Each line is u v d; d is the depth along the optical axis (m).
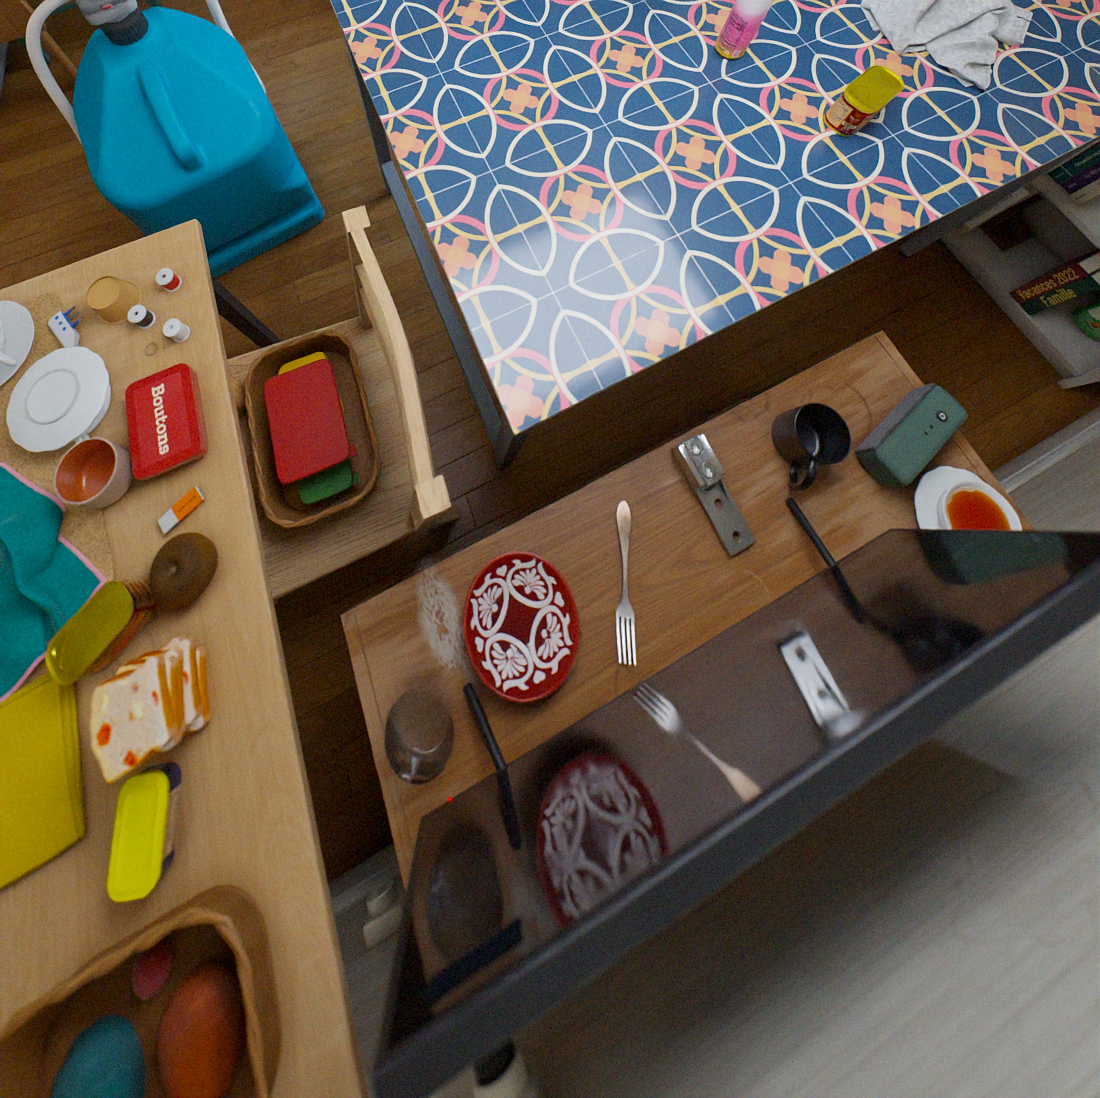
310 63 2.292
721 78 1.116
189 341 1.040
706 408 1.644
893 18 1.144
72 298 1.082
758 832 0.460
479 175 1.012
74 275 1.104
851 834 0.690
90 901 0.703
